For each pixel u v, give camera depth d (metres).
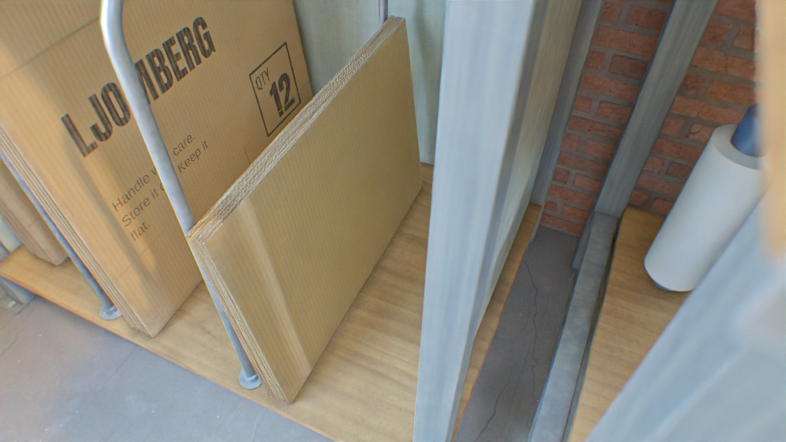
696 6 0.696
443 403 0.544
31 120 0.613
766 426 0.154
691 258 0.760
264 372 0.762
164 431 0.909
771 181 0.066
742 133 0.638
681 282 0.800
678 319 0.201
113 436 0.902
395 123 0.931
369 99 0.827
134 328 0.905
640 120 0.840
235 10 0.874
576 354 0.803
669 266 0.792
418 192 1.115
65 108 0.648
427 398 0.552
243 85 0.939
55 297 0.947
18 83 0.589
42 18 0.596
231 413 0.930
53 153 0.648
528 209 1.083
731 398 0.152
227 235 0.594
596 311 1.063
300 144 0.684
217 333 0.899
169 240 0.868
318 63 1.110
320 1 1.003
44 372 0.980
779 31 0.082
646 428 0.193
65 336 1.030
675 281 0.801
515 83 0.262
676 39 0.735
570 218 1.165
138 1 0.704
